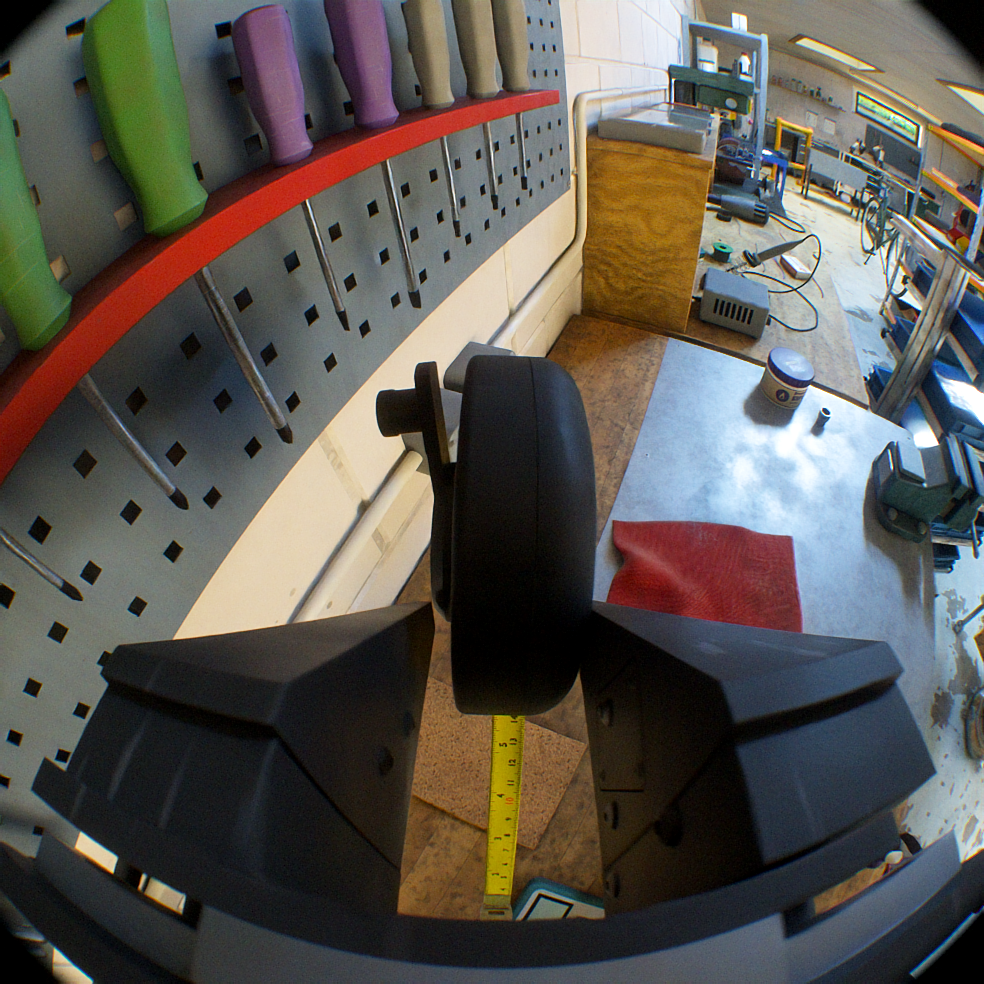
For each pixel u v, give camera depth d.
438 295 0.361
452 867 0.332
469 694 0.100
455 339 0.459
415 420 0.117
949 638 1.007
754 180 1.752
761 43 1.047
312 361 0.260
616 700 0.073
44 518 0.123
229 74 0.114
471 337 0.489
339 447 0.350
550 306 0.694
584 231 0.683
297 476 0.312
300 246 0.214
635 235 0.680
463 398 0.107
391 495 0.412
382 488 0.425
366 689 0.061
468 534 0.092
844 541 0.483
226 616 0.277
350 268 0.258
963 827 0.461
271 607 0.322
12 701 0.100
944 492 0.396
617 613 0.092
